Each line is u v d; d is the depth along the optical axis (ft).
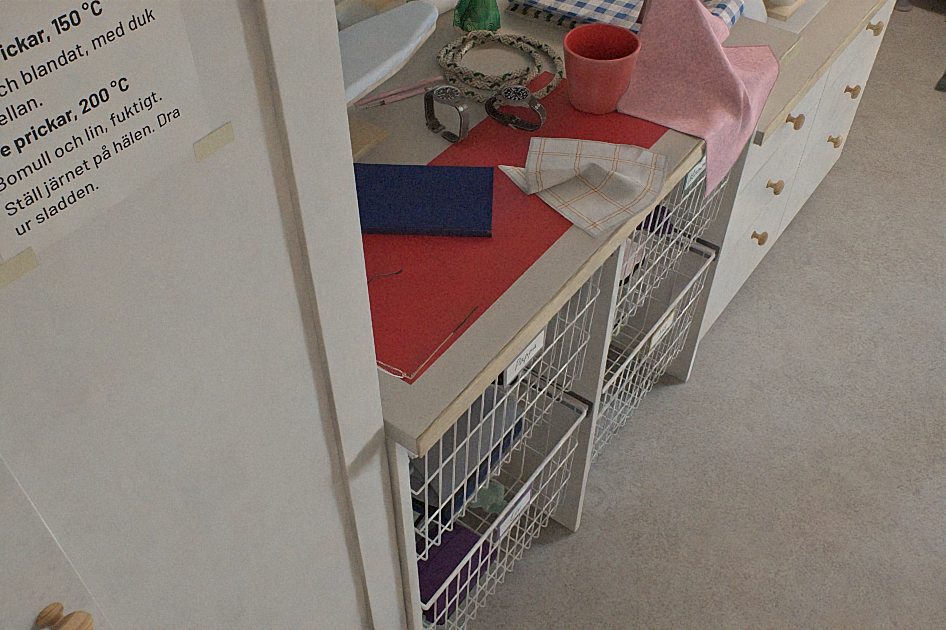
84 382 1.905
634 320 6.943
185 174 1.881
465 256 3.655
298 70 1.984
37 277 1.691
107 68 1.615
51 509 1.991
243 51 1.864
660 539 6.081
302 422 2.699
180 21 1.700
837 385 6.999
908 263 7.946
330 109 2.131
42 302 1.725
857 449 6.590
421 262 3.630
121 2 1.580
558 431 5.494
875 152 9.054
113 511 2.166
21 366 1.751
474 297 3.496
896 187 8.673
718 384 7.001
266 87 1.964
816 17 6.307
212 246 2.044
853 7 6.406
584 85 4.215
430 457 4.306
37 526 1.940
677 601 5.779
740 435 6.670
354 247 2.469
